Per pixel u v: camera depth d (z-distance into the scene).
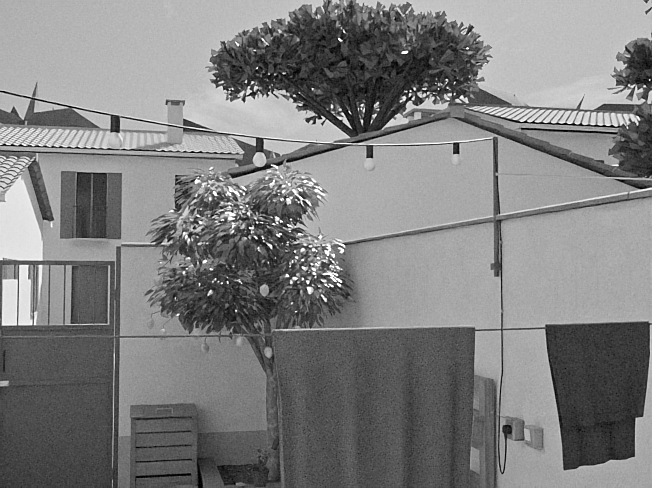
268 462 6.262
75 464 6.508
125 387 6.604
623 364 1.843
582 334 1.833
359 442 1.669
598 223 2.793
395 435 1.692
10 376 6.427
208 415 6.745
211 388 6.760
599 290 2.781
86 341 6.568
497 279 3.576
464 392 1.744
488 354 3.658
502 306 3.510
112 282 6.619
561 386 1.808
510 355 3.442
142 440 6.119
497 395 3.561
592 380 1.829
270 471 6.244
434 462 1.716
